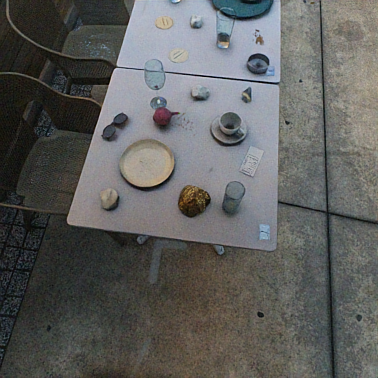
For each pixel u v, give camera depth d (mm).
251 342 1578
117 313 1626
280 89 2275
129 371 1517
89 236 1796
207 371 1522
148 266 1730
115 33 1873
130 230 1054
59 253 1753
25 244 1768
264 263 1746
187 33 1456
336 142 2090
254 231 1059
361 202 1909
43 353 1544
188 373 1517
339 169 2004
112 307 1638
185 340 1578
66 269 1717
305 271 1730
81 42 1837
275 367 1533
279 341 1582
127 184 1126
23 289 1667
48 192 1473
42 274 1703
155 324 1607
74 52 1792
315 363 1543
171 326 1604
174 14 1509
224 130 1168
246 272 1724
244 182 1136
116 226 1059
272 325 1613
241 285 1694
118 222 1065
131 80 1331
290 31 2532
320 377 1518
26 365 1522
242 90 1317
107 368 1521
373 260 1761
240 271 1725
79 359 1536
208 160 1172
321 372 1527
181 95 1301
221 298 1665
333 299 1671
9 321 1599
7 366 1519
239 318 1625
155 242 1787
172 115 1211
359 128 2140
